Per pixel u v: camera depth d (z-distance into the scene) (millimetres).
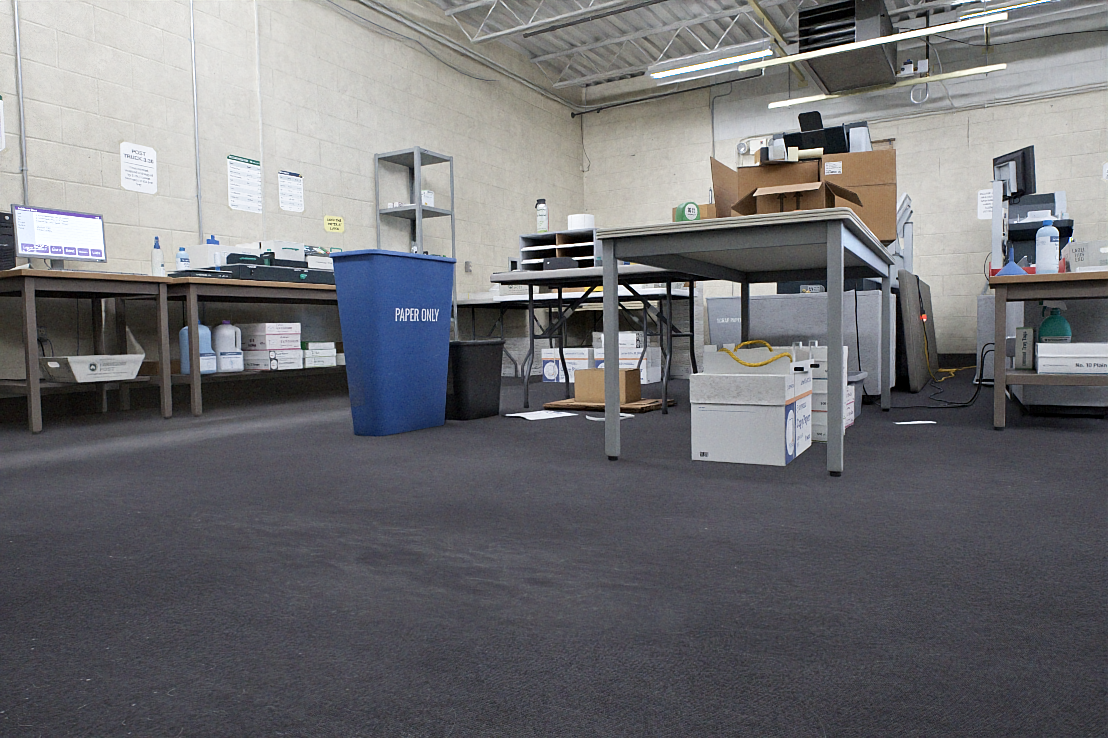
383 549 1455
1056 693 841
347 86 5865
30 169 3950
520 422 3453
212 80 4858
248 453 2687
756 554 1377
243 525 1661
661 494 1893
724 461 2331
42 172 4000
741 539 1477
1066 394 3224
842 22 6070
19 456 2719
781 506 1742
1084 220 6663
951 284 7226
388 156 6042
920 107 7280
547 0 6795
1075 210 6693
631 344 5807
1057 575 1232
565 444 2757
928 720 789
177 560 1409
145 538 1568
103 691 889
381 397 3055
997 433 2827
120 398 4307
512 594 1192
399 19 6276
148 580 1295
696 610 1109
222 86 4921
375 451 2677
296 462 2476
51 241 3848
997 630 1017
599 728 786
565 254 4279
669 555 1381
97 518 1752
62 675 934
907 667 912
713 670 914
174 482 2172
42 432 3419
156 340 4552
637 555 1385
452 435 3058
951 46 7118
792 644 984
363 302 3013
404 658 964
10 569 1373
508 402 4446
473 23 7183
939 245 7260
